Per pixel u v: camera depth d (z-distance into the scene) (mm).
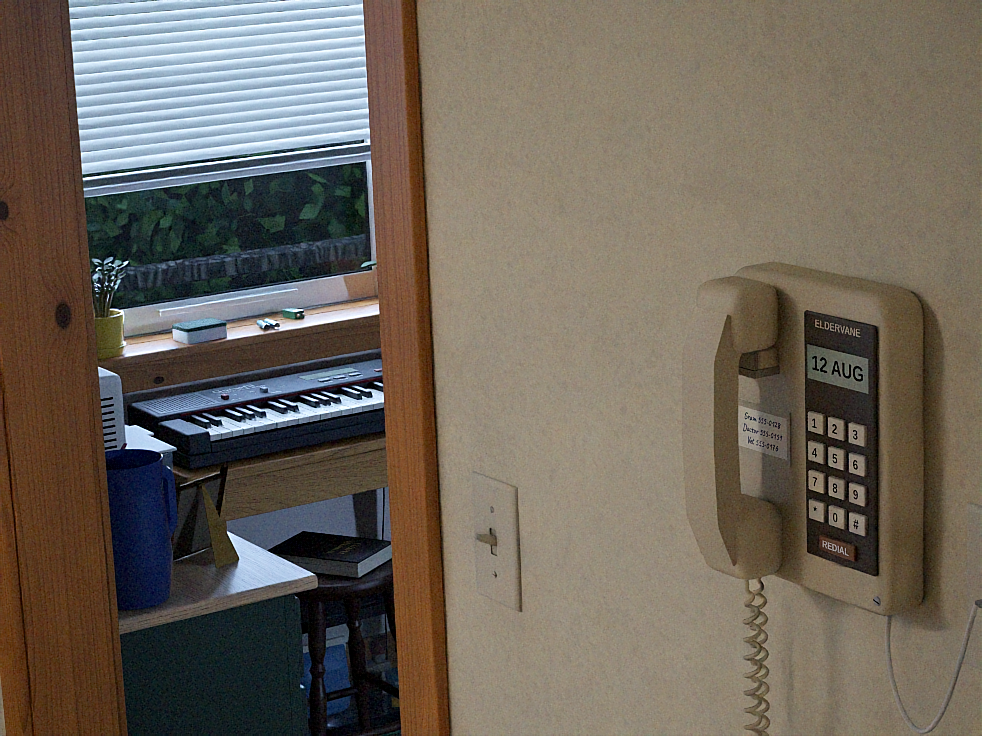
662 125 1796
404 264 2125
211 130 4801
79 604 3180
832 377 1612
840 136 1628
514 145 1971
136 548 3357
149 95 4710
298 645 3548
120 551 3354
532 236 1970
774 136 1687
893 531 1599
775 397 1675
